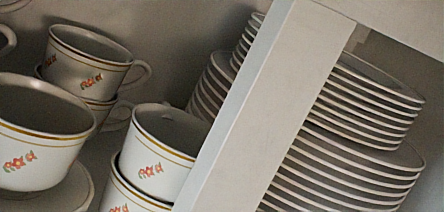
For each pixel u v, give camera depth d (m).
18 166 0.306
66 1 0.524
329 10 0.301
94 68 0.455
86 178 0.379
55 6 0.521
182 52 0.620
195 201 0.323
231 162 0.322
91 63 0.452
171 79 0.631
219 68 0.505
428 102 0.645
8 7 0.427
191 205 0.325
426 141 0.637
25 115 0.372
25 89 0.366
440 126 0.626
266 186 0.349
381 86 0.456
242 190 0.339
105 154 0.520
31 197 0.342
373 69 0.604
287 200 0.461
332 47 0.316
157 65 0.612
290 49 0.300
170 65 0.621
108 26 0.559
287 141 0.338
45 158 0.312
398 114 0.522
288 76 0.310
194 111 0.547
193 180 0.328
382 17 0.325
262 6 0.644
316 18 0.299
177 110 0.419
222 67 0.524
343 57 0.617
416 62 0.670
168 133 0.422
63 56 0.452
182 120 0.422
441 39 0.364
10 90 0.359
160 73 0.619
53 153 0.313
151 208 0.357
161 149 0.345
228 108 0.314
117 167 0.404
